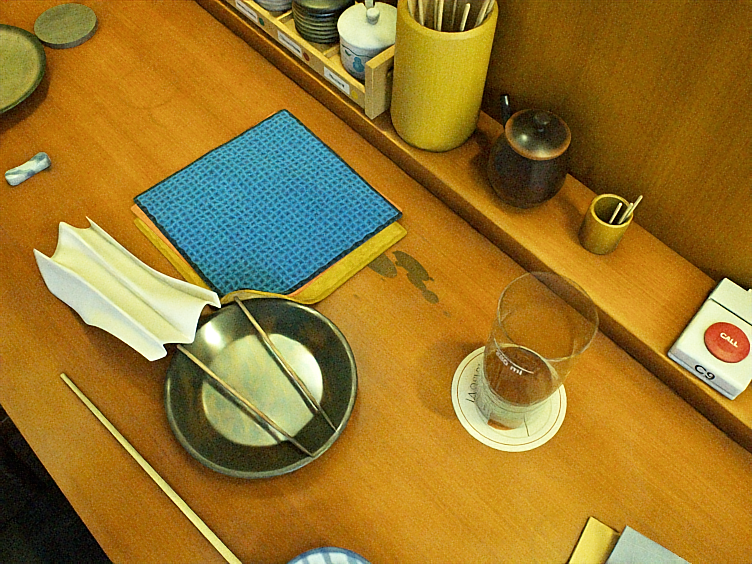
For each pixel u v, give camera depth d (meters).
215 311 0.615
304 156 0.700
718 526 0.526
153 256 0.644
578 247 0.623
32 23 0.808
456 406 0.571
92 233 0.645
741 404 0.548
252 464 0.528
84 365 0.587
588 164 0.638
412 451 0.553
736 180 0.528
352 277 0.636
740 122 0.496
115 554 0.510
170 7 0.825
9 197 0.677
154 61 0.777
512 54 0.627
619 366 0.594
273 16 0.756
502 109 0.630
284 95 0.753
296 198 0.671
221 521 0.523
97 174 0.693
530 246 0.622
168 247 0.646
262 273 0.629
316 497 0.534
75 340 0.599
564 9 0.554
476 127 0.695
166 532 0.518
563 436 0.561
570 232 0.631
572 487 0.540
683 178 0.566
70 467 0.542
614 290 0.600
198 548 0.513
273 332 0.595
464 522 0.526
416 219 0.670
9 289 0.624
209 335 0.585
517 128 0.590
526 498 0.536
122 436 0.552
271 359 0.582
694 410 0.574
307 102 0.748
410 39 0.576
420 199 0.683
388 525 0.524
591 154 0.628
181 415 0.548
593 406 0.575
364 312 0.617
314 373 0.576
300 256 0.639
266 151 0.703
